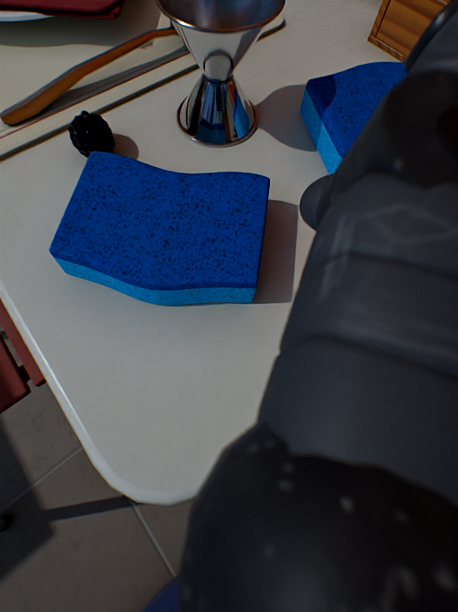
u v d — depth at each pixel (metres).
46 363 0.177
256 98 0.268
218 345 0.183
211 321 0.189
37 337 0.182
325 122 0.226
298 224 0.218
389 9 0.279
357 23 0.317
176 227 0.182
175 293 0.176
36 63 0.272
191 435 0.164
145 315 0.189
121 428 0.164
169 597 0.667
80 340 0.182
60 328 0.184
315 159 0.243
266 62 0.288
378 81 0.240
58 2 0.264
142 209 0.187
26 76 0.265
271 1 0.197
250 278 0.171
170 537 0.746
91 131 0.217
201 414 0.168
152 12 0.307
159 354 0.180
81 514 0.759
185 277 0.170
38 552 0.728
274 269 0.204
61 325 0.185
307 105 0.245
